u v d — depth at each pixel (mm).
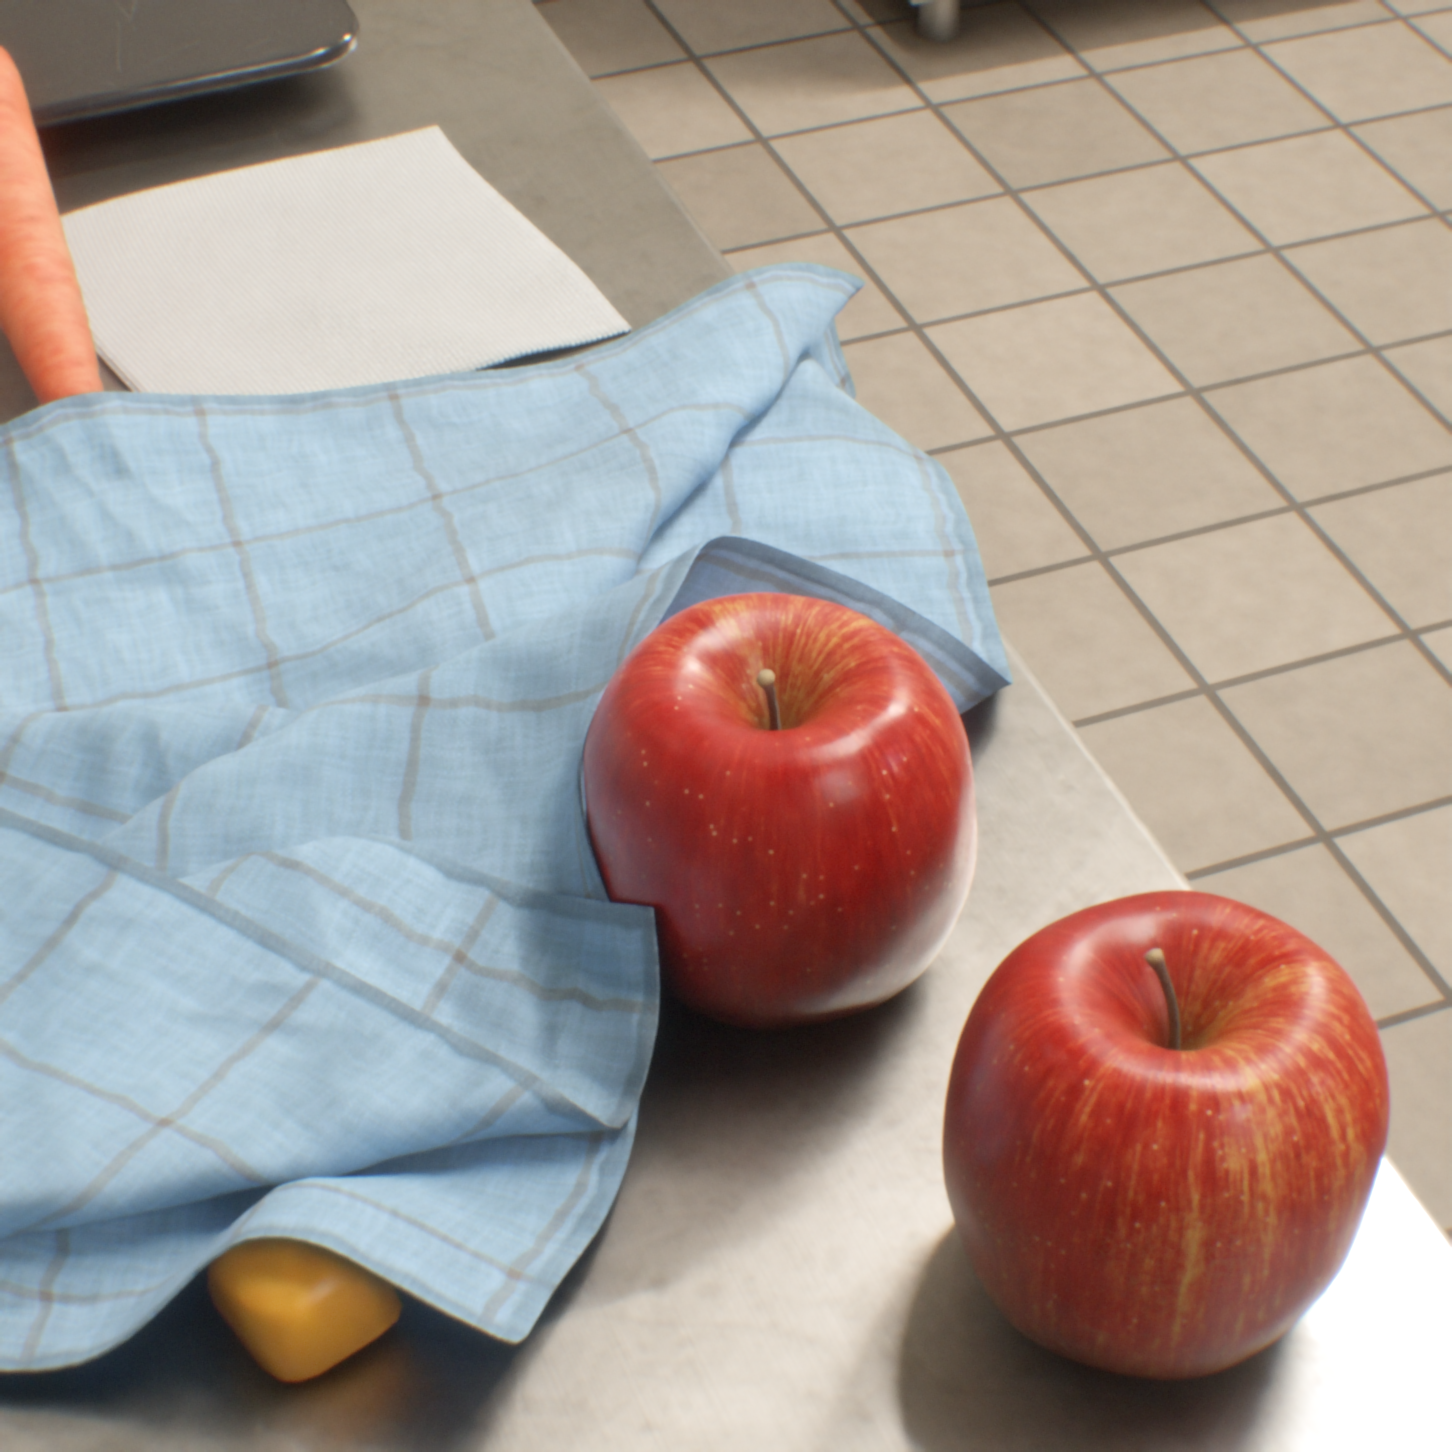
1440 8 2829
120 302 795
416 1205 537
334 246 815
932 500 728
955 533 715
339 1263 522
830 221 2537
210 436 741
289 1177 551
